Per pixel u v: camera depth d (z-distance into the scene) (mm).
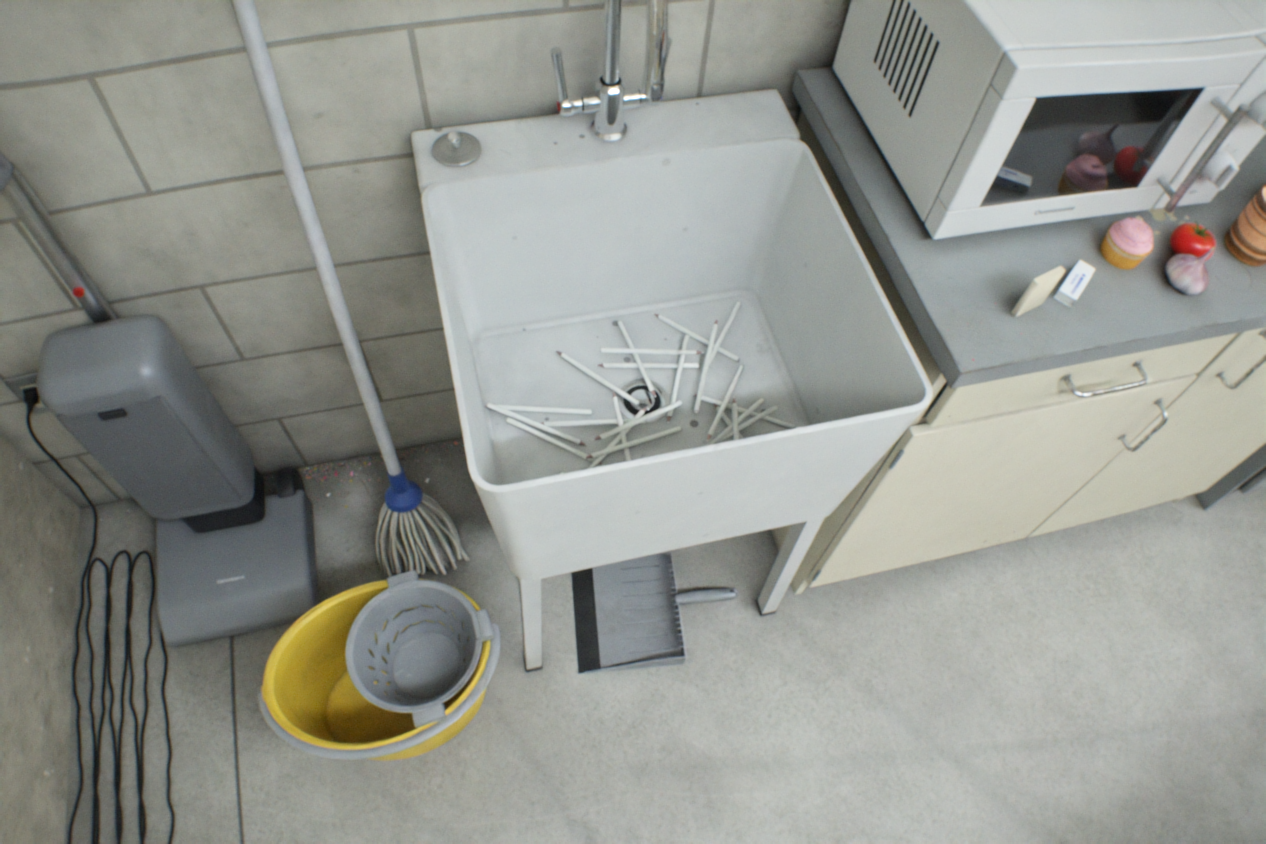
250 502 1613
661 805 1526
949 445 1200
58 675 1522
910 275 1025
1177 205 1103
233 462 1461
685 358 1374
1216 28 893
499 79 1138
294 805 1486
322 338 1497
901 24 1009
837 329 1179
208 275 1303
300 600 1626
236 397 1578
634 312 1419
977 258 1047
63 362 1171
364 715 1573
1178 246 1048
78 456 1602
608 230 1259
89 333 1199
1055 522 1704
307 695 1489
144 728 1531
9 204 1017
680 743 1584
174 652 1613
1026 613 1760
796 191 1239
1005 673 1690
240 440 1522
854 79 1151
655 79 898
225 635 1620
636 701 1619
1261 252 1054
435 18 1039
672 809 1524
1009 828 1533
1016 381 1071
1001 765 1594
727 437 1283
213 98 1048
